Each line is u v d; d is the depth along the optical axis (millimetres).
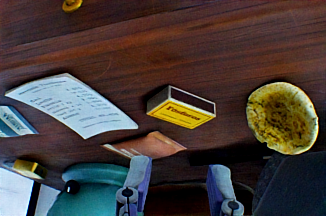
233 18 210
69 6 308
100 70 263
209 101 302
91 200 440
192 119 305
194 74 264
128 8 283
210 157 442
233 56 241
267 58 242
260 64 249
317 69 253
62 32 298
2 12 348
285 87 262
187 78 270
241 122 341
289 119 272
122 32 237
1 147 433
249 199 579
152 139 380
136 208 165
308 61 244
